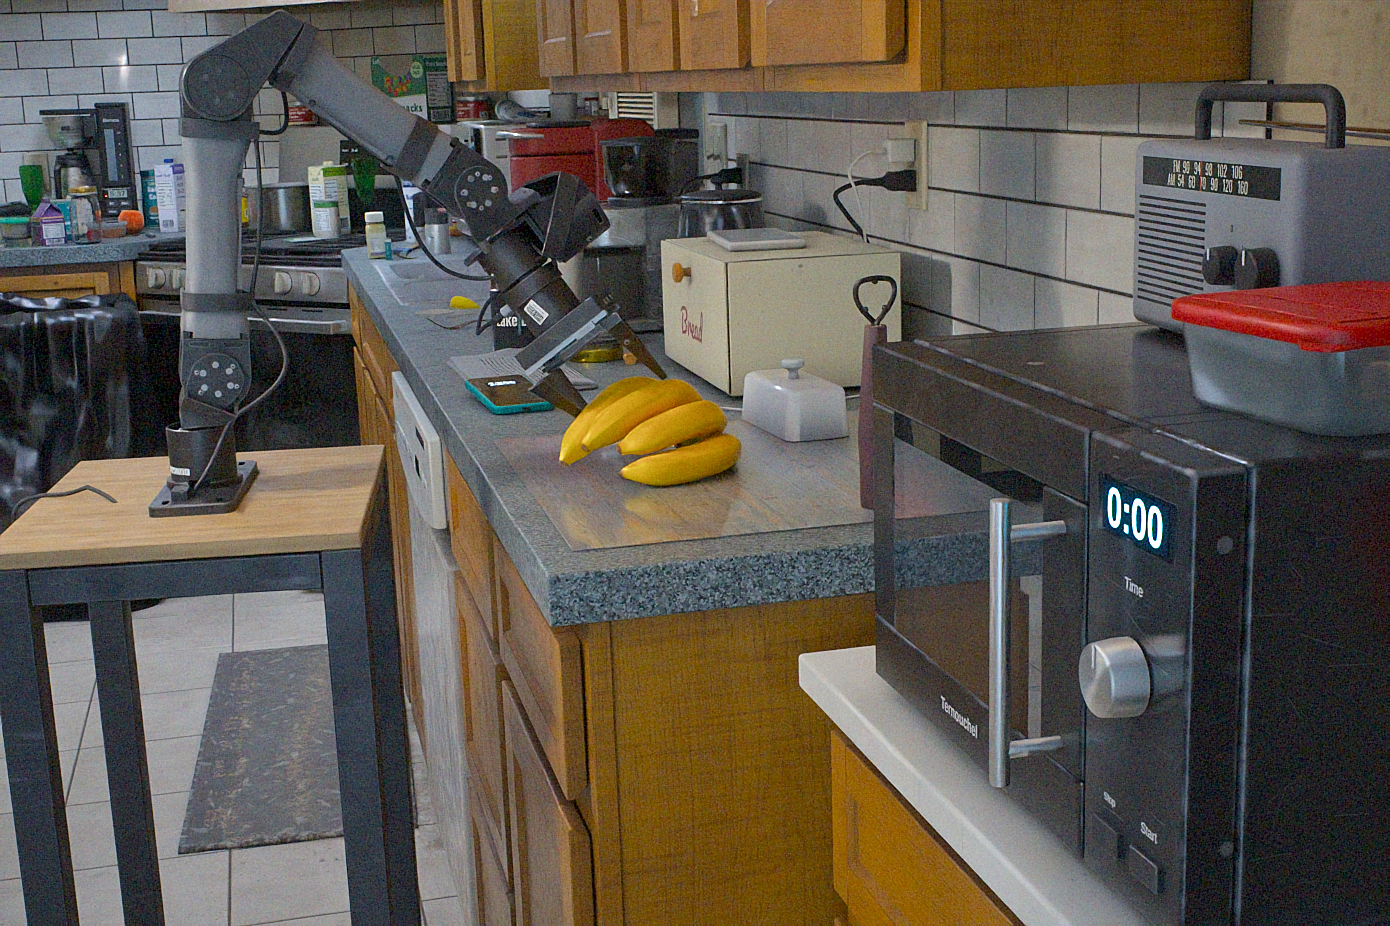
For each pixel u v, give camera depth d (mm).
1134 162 1726
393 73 4887
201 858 3102
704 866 1523
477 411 2136
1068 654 1004
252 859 3090
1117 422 971
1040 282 1957
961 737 1177
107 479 1746
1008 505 979
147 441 4556
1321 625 885
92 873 3057
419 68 4833
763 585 1466
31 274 4718
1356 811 914
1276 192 1082
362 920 1587
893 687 1302
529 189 1700
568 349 1692
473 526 2104
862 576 1486
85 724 3789
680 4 2121
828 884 1556
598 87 2757
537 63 4002
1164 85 1657
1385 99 1351
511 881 2003
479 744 2260
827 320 2150
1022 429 1039
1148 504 894
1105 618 955
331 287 4405
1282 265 1082
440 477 2338
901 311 2171
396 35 5004
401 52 5008
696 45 2065
